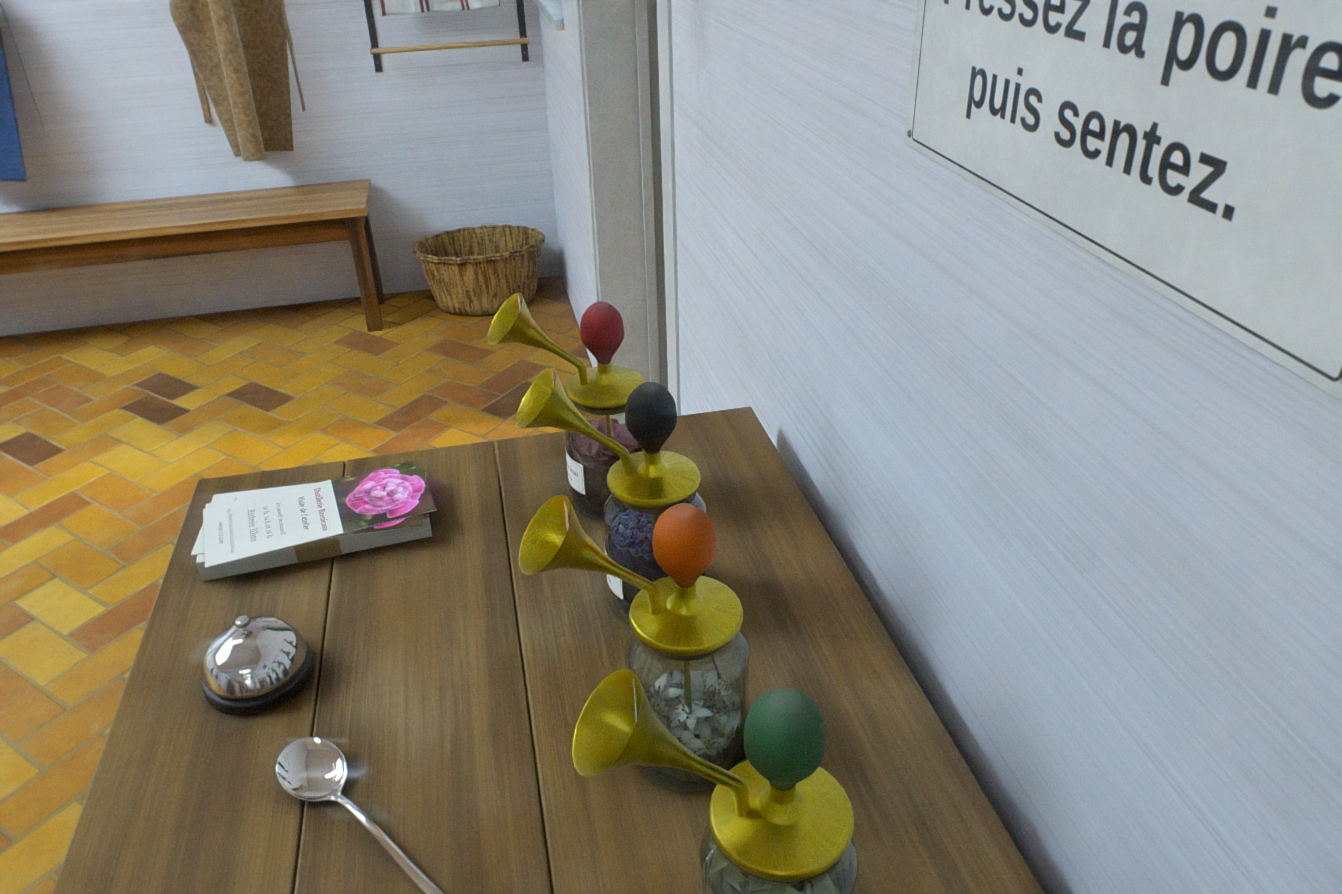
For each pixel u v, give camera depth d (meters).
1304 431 0.400
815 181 0.923
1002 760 0.704
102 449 2.778
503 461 1.056
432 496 1.002
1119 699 0.553
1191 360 0.460
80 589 2.238
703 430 1.099
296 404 2.973
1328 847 0.416
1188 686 0.493
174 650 0.816
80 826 0.667
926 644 0.812
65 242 3.032
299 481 1.035
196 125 3.279
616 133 2.463
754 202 1.128
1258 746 0.450
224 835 0.658
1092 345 0.535
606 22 2.325
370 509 0.943
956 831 0.644
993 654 0.697
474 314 3.485
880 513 0.874
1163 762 0.521
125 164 3.293
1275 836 0.446
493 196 3.609
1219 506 0.455
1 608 2.188
